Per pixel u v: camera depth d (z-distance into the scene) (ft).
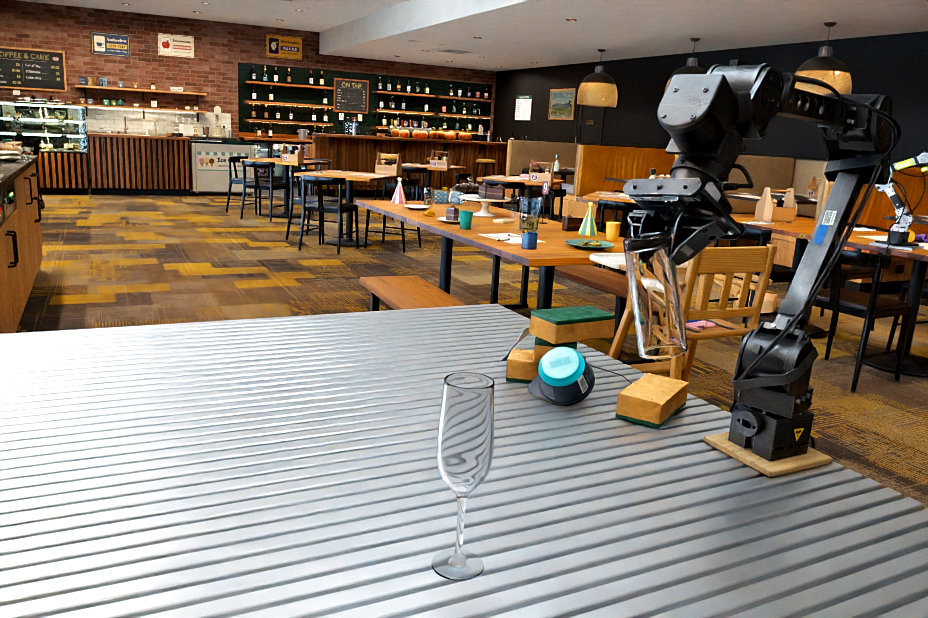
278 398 4.124
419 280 12.818
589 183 34.026
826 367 14.164
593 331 4.525
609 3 24.192
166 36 43.318
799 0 21.787
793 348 3.431
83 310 15.211
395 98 50.353
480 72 52.683
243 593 2.435
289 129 47.735
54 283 17.430
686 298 8.336
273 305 16.525
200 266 20.388
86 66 41.900
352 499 3.056
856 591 2.616
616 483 3.332
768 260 8.656
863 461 9.899
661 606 2.465
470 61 46.822
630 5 24.321
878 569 2.746
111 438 3.519
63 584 2.391
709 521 3.038
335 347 5.154
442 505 3.049
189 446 3.457
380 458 3.450
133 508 2.883
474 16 28.565
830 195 3.765
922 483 9.318
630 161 34.741
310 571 2.545
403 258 23.441
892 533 3.027
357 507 2.994
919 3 21.062
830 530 3.015
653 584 2.581
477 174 45.813
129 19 42.292
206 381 4.324
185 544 2.661
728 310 8.688
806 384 3.560
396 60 48.994
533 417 4.060
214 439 3.549
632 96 39.908
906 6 21.605
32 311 14.915
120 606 2.301
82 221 27.496
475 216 14.555
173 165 37.665
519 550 2.749
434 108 51.768
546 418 4.056
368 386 4.421
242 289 17.910
